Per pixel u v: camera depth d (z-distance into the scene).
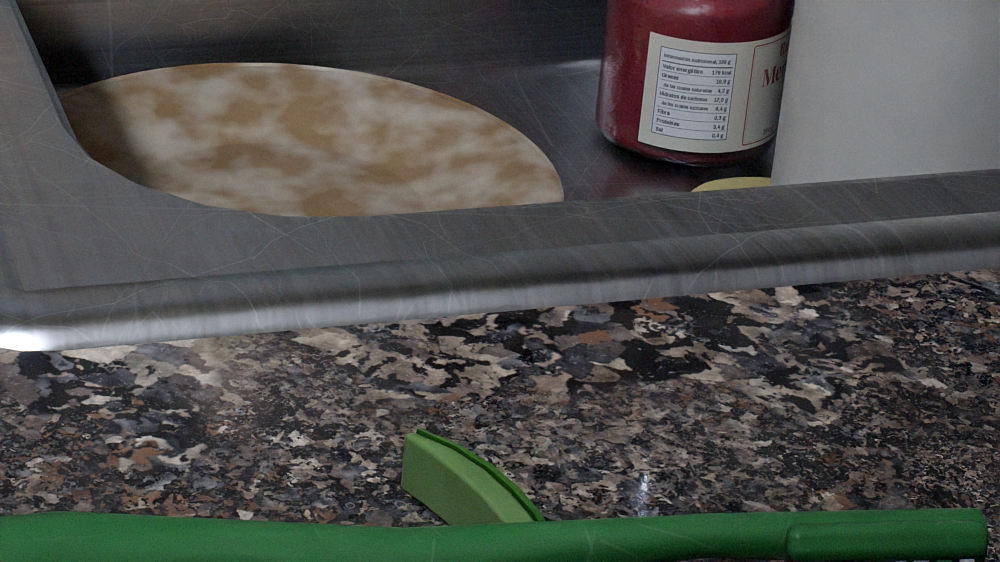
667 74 0.893
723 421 0.404
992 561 0.370
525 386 0.411
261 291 0.428
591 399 0.408
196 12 0.938
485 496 0.359
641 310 0.439
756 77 0.896
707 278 0.448
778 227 0.470
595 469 0.388
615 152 0.919
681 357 0.424
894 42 0.718
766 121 0.909
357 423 0.396
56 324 0.414
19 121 0.493
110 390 0.401
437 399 0.405
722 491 0.384
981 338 0.438
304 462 0.384
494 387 0.410
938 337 0.437
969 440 0.404
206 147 0.883
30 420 0.391
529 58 0.987
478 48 0.979
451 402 0.404
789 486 0.387
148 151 0.871
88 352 0.412
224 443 0.388
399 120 0.898
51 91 0.515
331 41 0.958
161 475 0.378
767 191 0.485
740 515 0.344
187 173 0.861
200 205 0.463
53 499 0.370
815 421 0.406
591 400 0.408
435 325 0.429
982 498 0.387
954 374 0.425
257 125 0.897
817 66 0.740
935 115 0.721
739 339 0.432
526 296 0.437
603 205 0.474
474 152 0.874
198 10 0.938
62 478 0.375
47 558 0.324
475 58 0.979
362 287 0.432
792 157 0.757
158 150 0.874
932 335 0.438
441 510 0.370
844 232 0.466
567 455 0.391
